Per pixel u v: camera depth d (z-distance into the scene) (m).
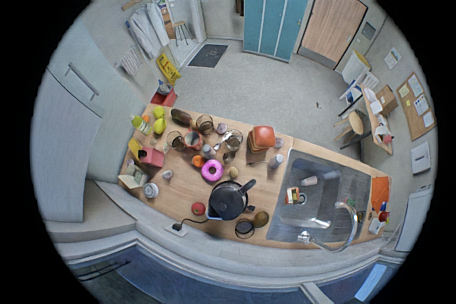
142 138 0.736
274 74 2.002
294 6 0.932
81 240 0.095
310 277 0.284
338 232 0.546
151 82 1.550
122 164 0.703
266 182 0.656
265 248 0.534
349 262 0.282
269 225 0.593
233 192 0.435
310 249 0.530
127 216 0.380
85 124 0.168
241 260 0.378
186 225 0.589
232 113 1.789
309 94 1.890
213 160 0.659
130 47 0.884
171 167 0.684
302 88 1.923
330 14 0.938
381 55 0.726
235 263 0.344
